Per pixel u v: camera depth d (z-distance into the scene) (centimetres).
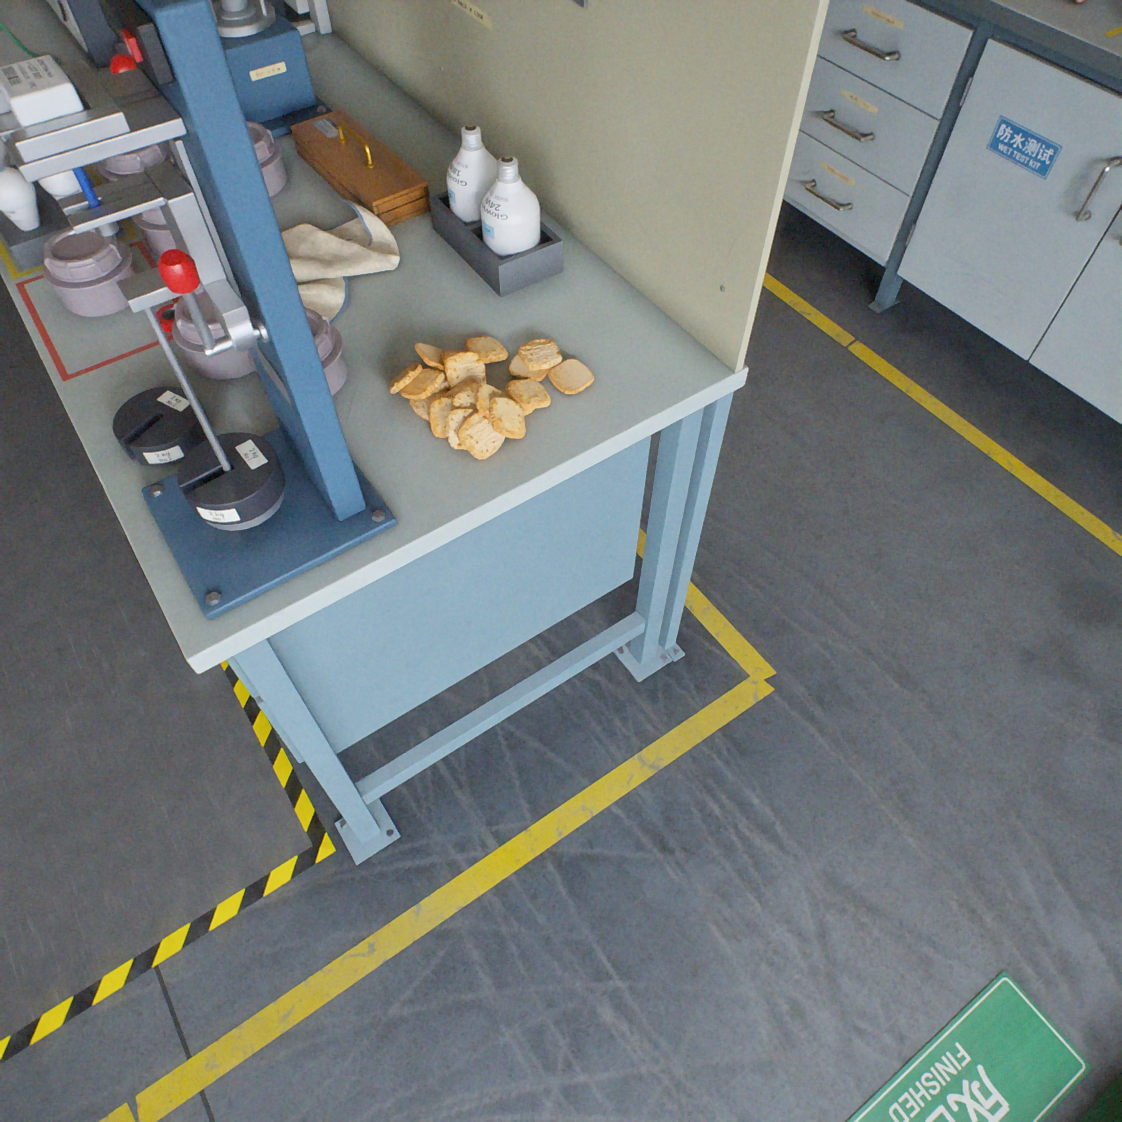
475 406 99.0
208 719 163.9
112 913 143.2
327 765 120.8
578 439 98.9
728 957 139.2
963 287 209.4
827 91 216.3
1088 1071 129.5
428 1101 127.7
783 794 155.2
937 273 213.8
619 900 144.5
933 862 148.0
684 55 86.7
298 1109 127.2
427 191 123.8
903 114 201.4
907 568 184.6
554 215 124.1
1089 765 158.2
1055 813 153.0
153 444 94.1
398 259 117.8
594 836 150.9
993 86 180.0
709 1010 134.7
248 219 61.0
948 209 202.7
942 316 234.2
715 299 101.5
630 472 121.2
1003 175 187.4
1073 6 166.6
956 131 191.7
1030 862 147.9
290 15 165.7
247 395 103.5
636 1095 128.1
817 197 235.5
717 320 103.2
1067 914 142.9
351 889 145.8
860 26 200.0
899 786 156.0
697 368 106.0
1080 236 179.6
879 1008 134.8
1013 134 181.3
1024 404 214.0
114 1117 126.6
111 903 144.1
